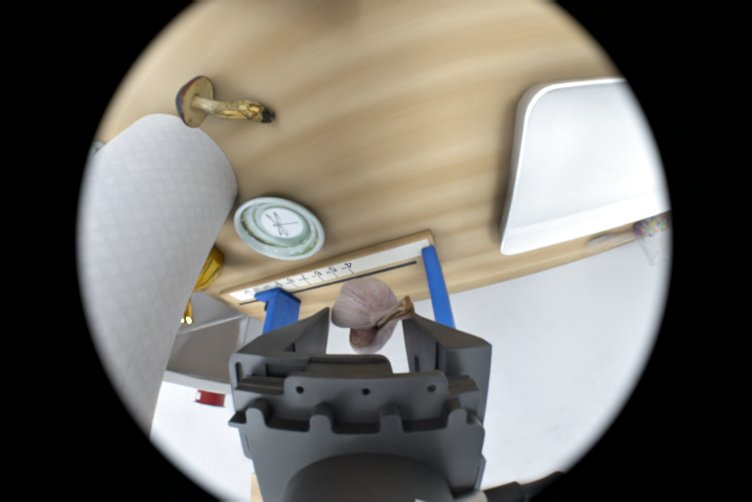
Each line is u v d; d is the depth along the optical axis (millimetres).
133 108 118
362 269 297
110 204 80
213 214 155
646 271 267
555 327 303
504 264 330
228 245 265
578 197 213
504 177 197
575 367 256
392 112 150
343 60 121
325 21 102
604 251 321
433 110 149
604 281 301
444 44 113
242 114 128
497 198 219
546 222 246
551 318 314
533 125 151
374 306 146
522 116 128
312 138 164
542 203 221
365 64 124
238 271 317
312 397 57
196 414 443
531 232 253
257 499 270
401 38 111
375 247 272
